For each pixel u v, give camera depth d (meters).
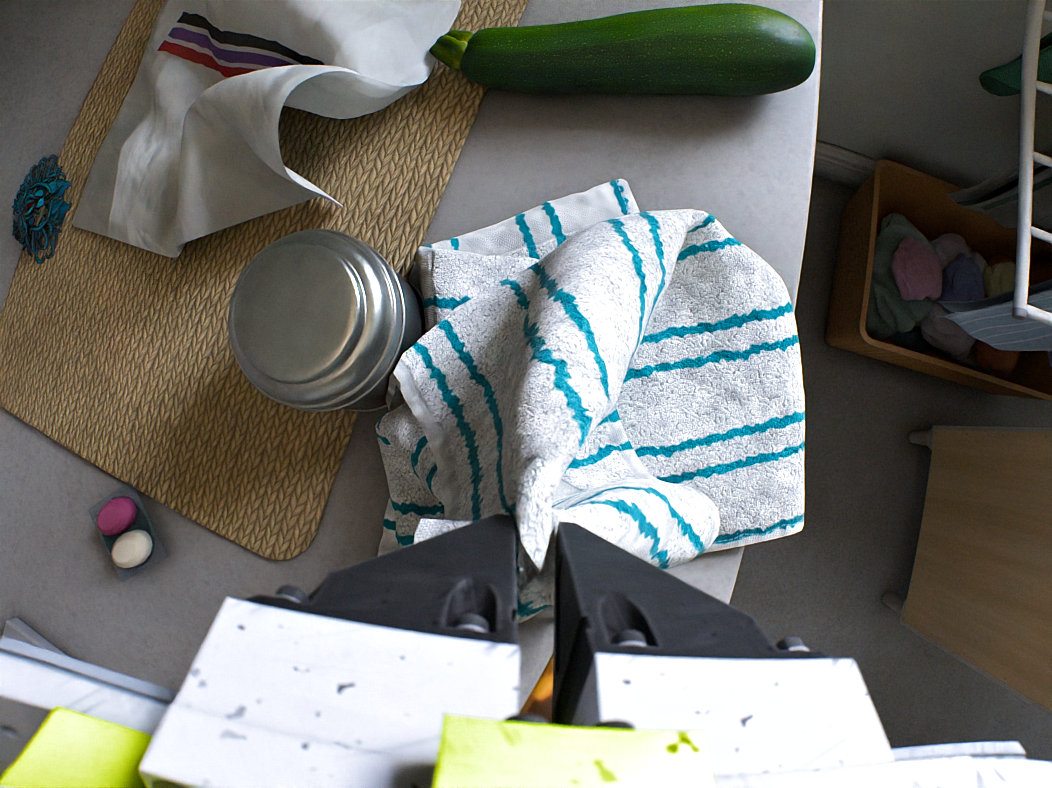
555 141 0.329
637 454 0.299
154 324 0.336
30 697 0.069
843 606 1.169
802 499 0.304
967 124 0.837
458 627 0.090
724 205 0.321
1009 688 0.694
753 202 0.320
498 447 0.212
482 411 0.255
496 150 0.331
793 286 0.317
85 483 0.339
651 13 0.287
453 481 0.230
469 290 0.294
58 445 0.341
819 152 1.114
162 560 0.333
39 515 0.341
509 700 0.076
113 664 0.332
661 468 0.298
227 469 0.329
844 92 0.899
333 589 0.096
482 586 0.108
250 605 0.083
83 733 0.065
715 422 0.296
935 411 1.174
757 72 0.283
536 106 0.330
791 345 0.293
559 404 0.170
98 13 0.357
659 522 0.199
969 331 0.757
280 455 0.327
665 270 0.248
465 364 0.278
